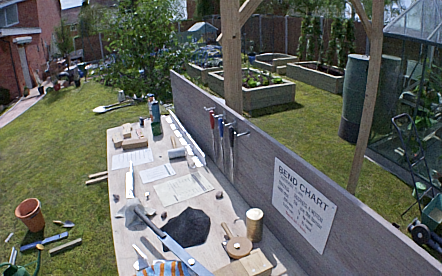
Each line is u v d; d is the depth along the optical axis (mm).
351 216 596
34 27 9789
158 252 981
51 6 13464
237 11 1094
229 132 1155
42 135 4323
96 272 1723
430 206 1826
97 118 4929
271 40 9993
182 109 2086
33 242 1911
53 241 1966
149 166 1599
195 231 1058
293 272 866
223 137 1343
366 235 552
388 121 3647
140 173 1525
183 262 837
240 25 1203
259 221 960
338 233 655
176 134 2007
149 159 1674
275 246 993
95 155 3494
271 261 924
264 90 4815
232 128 1148
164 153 1745
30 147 3833
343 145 3452
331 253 697
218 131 1393
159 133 2008
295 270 873
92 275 1690
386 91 3431
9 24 9871
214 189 1367
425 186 2207
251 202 1196
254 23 10769
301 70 6641
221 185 1397
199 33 9932
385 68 3317
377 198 2379
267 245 1001
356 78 3108
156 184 1422
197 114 1701
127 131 2029
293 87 5093
